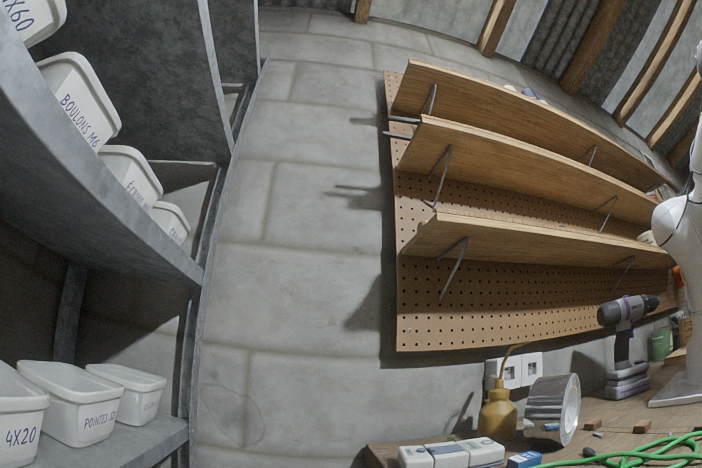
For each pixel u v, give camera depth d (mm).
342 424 459
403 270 549
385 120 760
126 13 253
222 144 547
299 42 883
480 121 711
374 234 620
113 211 208
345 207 638
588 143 681
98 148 219
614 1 576
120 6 240
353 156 695
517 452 289
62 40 253
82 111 179
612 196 607
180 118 471
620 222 720
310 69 820
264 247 583
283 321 527
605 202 643
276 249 584
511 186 648
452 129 500
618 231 699
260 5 1004
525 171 583
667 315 644
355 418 467
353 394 486
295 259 578
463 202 631
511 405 381
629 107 1025
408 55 929
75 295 443
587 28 824
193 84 399
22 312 295
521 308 544
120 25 268
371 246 609
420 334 502
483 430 377
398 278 541
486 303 540
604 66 960
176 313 502
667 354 451
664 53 618
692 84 643
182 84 396
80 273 464
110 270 455
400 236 577
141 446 231
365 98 789
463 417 479
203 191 612
